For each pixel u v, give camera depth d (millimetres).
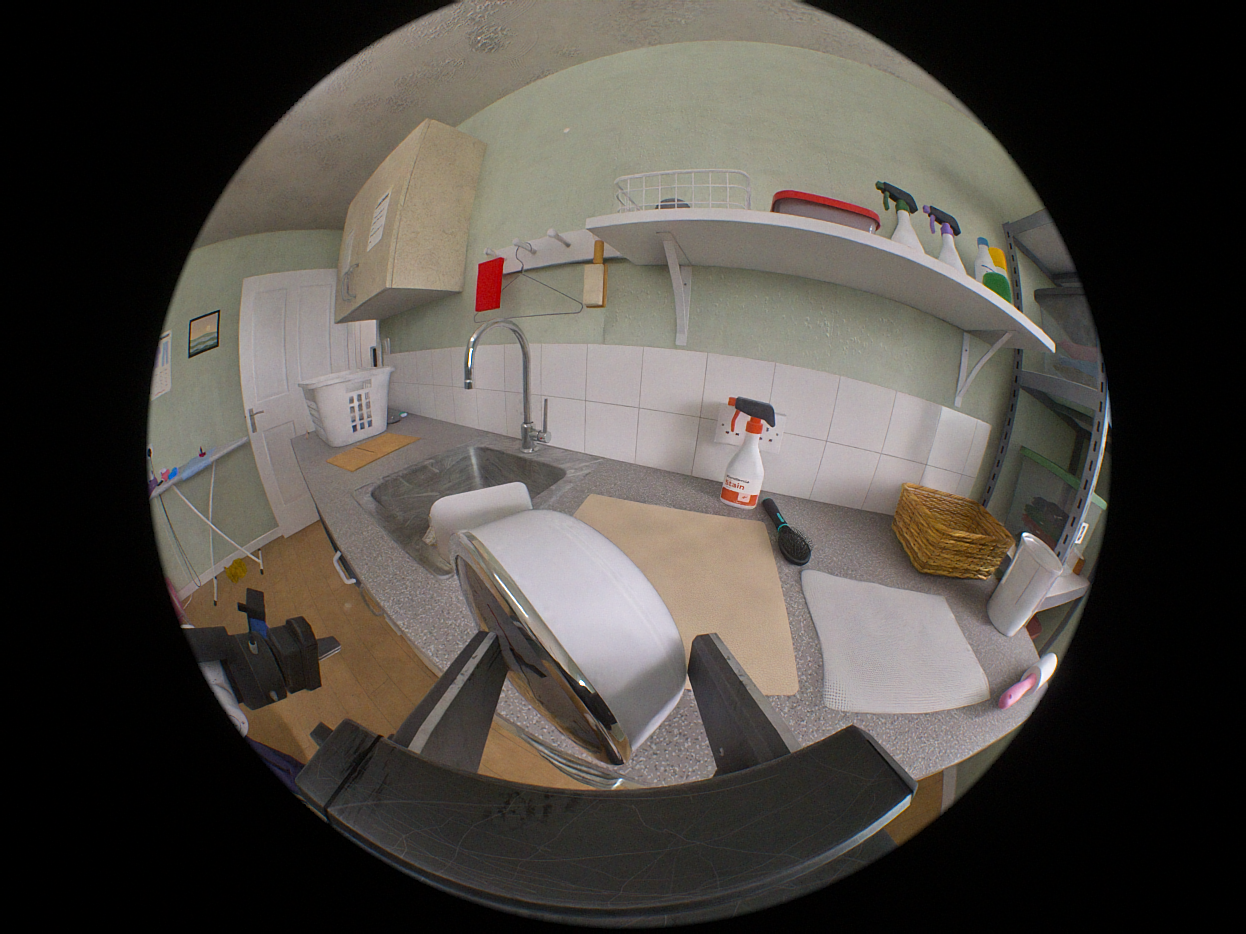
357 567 282
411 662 766
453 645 228
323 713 304
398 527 390
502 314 766
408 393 1094
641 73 329
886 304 399
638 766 137
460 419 972
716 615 304
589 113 443
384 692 576
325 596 851
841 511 542
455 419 985
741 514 535
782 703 184
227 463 565
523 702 187
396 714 513
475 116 523
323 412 600
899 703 129
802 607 306
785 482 608
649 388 666
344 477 509
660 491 612
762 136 348
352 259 609
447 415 1001
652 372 651
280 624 507
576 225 598
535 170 569
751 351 559
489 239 700
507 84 383
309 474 480
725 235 352
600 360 690
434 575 316
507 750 549
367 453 652
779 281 485
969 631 157
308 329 1075
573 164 531
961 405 366
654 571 379
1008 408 266
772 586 346
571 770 238
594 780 226
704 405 630
